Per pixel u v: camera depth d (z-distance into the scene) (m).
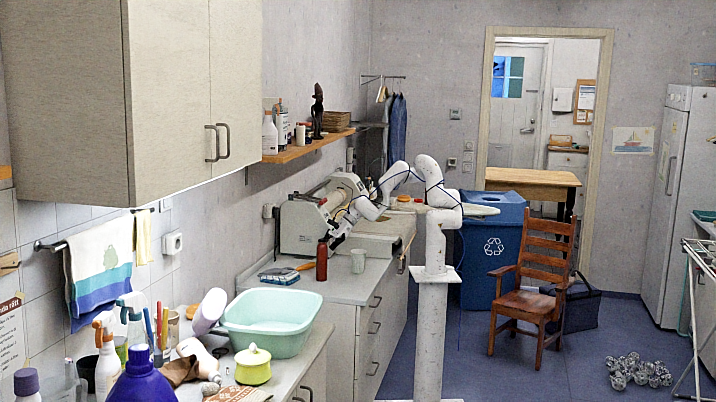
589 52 7.887
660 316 4.651
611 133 5.066
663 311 4.640
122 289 1.921
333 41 4.296
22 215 1.617
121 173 1.515
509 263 4.847
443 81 5.271
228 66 1.959
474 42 5.159
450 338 4.435
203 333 2.078
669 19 4.822
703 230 4.436
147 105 1.538
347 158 4.873
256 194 3.163
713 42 4.787
